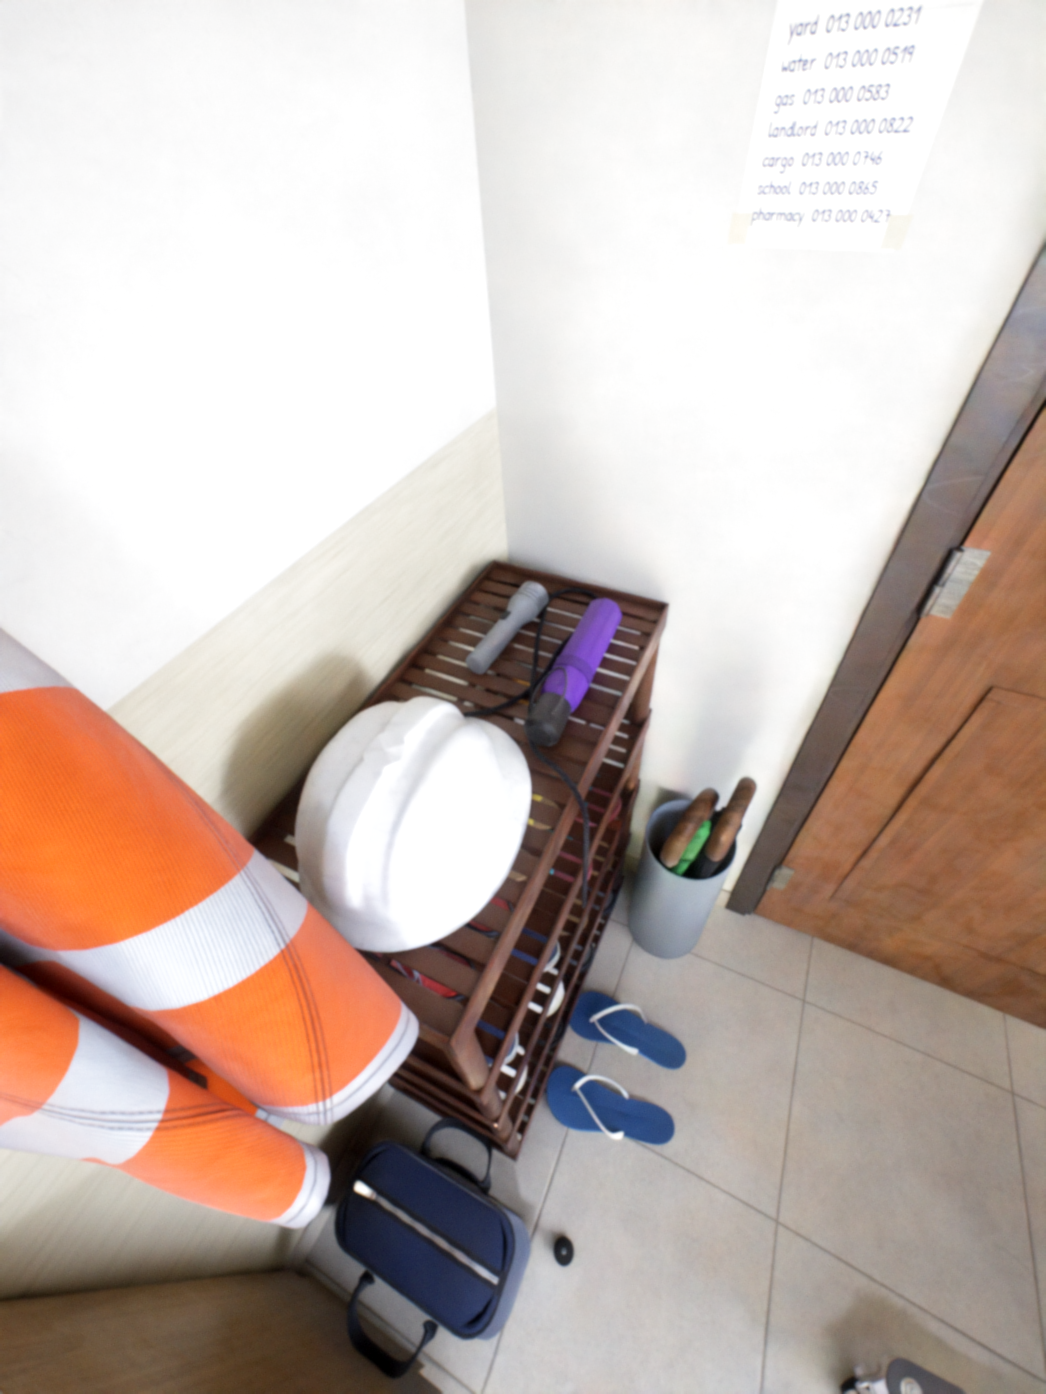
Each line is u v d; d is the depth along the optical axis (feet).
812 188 1.774
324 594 2.010
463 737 1.780
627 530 2.851
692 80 1.737
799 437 2.246
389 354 1.960
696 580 2.876
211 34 1.237
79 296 1.144
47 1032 0.766
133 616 1.413
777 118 1.712
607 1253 3.443
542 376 2.512
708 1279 3.366
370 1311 3.321
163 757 1.603
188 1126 0.937
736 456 2.395
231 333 1.436
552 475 2.821
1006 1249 3.443
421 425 2.231
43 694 0.791
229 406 1.486
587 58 1.801
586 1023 4.224
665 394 2.349
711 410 2.316
